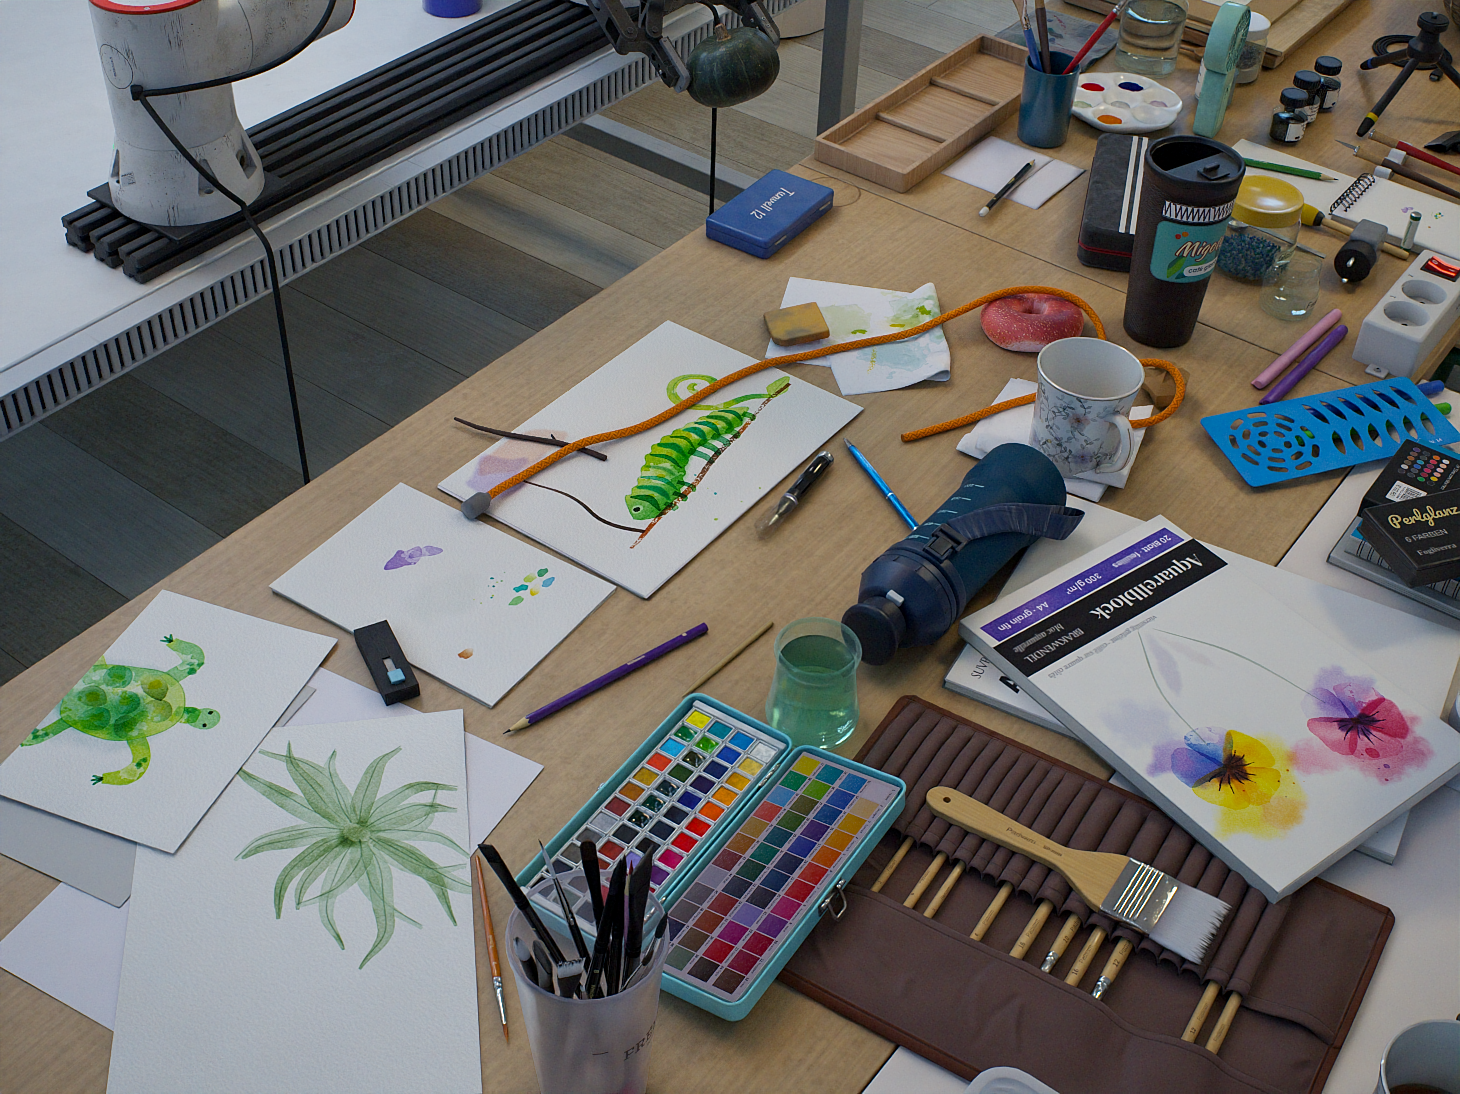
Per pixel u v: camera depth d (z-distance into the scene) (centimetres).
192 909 107.1
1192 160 151.6
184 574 130.1
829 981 104.1
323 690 121.5
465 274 297.2
